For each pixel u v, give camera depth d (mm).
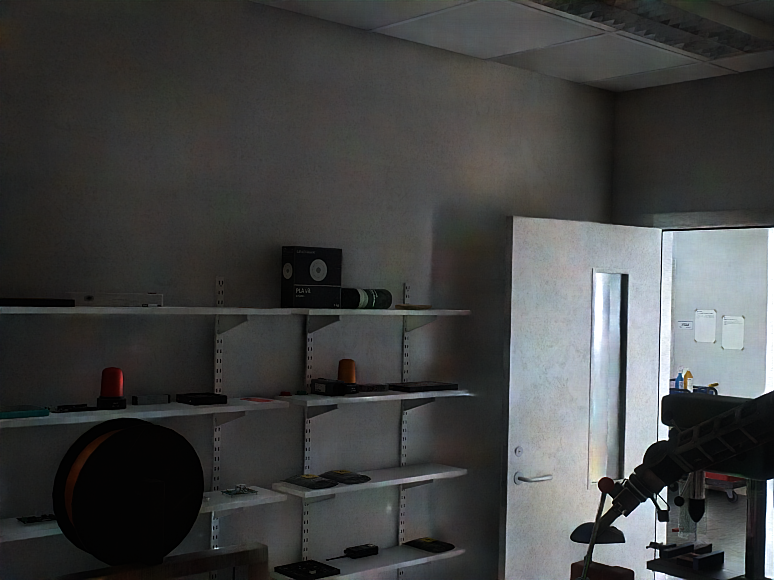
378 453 3763
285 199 3465
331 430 3613
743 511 8302
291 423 3495
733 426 2160
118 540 1377
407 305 3614
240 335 3351
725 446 2209
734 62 4052
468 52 3985
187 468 1442
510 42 3814
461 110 4031
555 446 4086
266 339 3421
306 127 3521
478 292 4111
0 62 2813
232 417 3204
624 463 4335
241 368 3356
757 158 4163
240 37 3335
